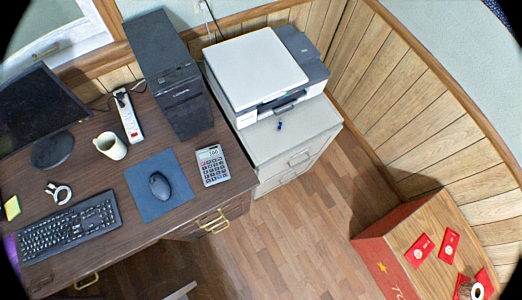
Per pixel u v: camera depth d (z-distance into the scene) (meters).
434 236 1.114
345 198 1.673
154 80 0.657
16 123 0.678
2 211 0.765
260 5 1.062
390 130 1.504
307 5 1.206
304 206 1.633
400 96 1.316
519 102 0.761
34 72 0.585
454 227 1.137
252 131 1.019
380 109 1.503
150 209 0.839
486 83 0.864
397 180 1.645
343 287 1.454
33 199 0.815
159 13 0.761
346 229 1.593
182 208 0.851
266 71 0.937
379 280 1.372
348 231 1.589
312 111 1.076
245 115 0.933
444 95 1.069
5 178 0.831
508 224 0.980
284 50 0.985
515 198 0.909
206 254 1.478
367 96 1.557
